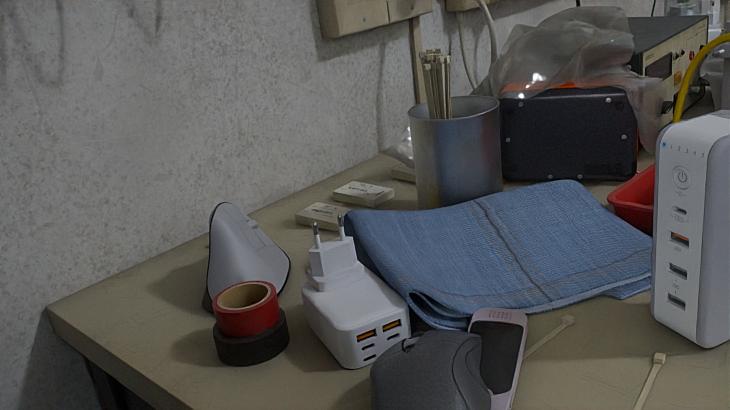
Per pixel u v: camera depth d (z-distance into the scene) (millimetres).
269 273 517
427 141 560
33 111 529
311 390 400
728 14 1746
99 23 555
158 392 432
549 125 634
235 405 397
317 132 755
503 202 544
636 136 616
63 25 535
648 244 484
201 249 625
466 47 936
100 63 562
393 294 431
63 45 537
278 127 712
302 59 721
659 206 381
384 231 503
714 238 354
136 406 539
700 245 360
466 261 497
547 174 654
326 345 438
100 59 561
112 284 580
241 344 427
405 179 727
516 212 534
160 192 623
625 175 626
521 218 529
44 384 572
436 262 490
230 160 674
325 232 622
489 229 524
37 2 517
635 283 458
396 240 498
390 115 842
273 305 439
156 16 591
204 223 664
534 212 535
